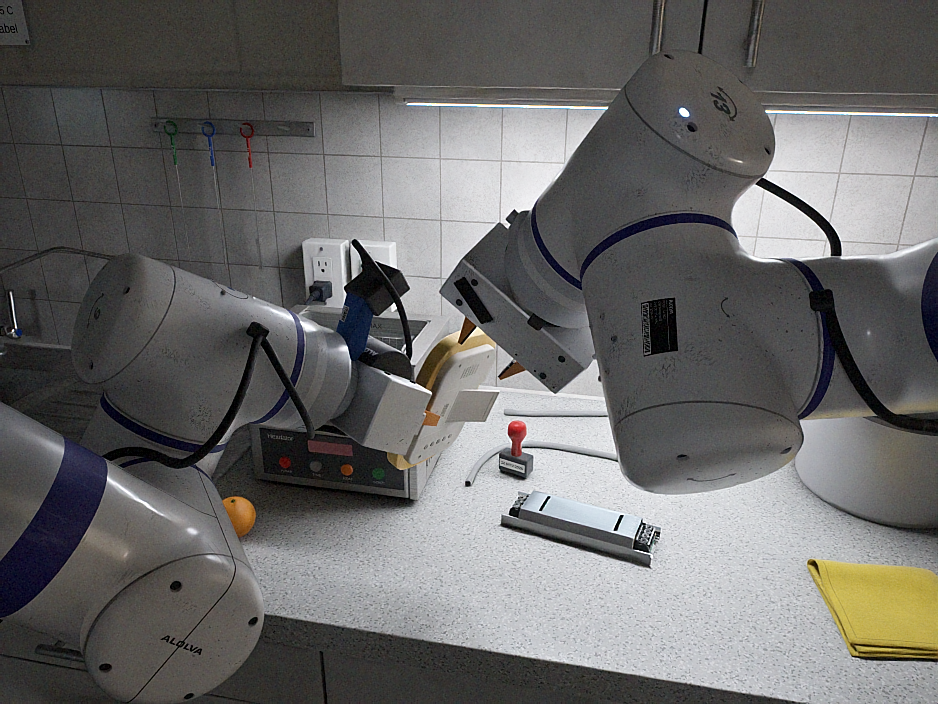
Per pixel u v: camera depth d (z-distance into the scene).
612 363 0.411
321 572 0.836
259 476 0.999
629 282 0.411
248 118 1.207
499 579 0.827
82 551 0.380
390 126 1.163
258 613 0.436
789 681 0.695
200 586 0.408
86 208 1.336
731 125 0.420
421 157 1.172
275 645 0.842
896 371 0.395
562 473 1.039
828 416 0.429
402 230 1.225
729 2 0.732
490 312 0.596
